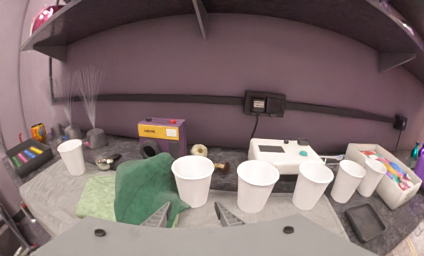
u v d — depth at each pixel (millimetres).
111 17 352
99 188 247
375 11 129
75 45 495
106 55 494
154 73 493
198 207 276
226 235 65
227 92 480
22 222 496
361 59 356
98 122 594
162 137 383
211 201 292
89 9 254
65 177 289
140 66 492
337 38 358
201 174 313
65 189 251
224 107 496
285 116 475
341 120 442
